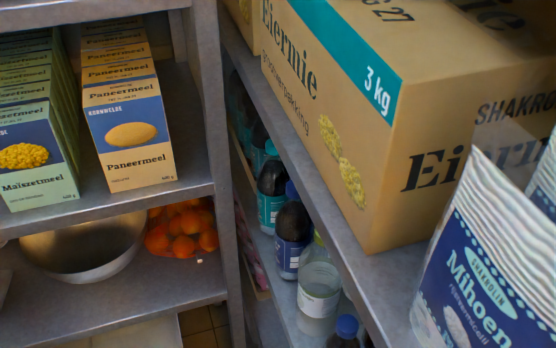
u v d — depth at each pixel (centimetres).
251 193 109.5
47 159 77.9
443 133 37.6
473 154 30.7
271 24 61.6
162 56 124.2
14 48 89.9
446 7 42.5
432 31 39.1
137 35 91.0
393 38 38.3
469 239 29.5
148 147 81.6
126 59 84.2
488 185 29.0
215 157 83.6
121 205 84.9
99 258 120.7
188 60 121.3
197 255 116.5
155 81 78.7
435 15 41.3
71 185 82.8
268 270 93.7
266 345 124.2
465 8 42.3
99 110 74.3
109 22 95.3
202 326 193.6
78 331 106.2
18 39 92.6
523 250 26.3
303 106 55.4
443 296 33.0
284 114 64.6
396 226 44.6
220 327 193.2
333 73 44.6
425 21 40.5
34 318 108.7
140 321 110.4
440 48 37.0
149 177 86.2
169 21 112.8
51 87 80.6
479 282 28.7
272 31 61.8
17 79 81.6
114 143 79.1
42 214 82.6
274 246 88.7
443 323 33.7
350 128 43.4
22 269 118.8
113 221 128.3
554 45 37.0
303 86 53.7
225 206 92.7
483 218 28.9
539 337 25.2
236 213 137.9
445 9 42.2
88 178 89.2
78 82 114.2
